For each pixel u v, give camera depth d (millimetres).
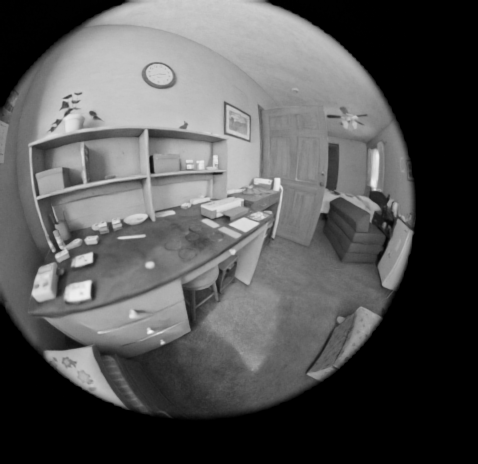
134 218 736
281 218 1670
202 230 601
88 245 436
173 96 731
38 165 281
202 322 686
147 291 288
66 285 209
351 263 747
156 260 397
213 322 681
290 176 1432
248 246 939
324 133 877
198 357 408
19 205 247
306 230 1366
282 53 475
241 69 1029
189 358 401
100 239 495
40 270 174
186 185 1022
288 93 1312
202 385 192
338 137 2166
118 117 575
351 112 723
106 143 562
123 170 671
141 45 375
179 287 380
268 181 1411
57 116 315
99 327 207
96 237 460
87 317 184
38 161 276
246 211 788
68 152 431
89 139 480
